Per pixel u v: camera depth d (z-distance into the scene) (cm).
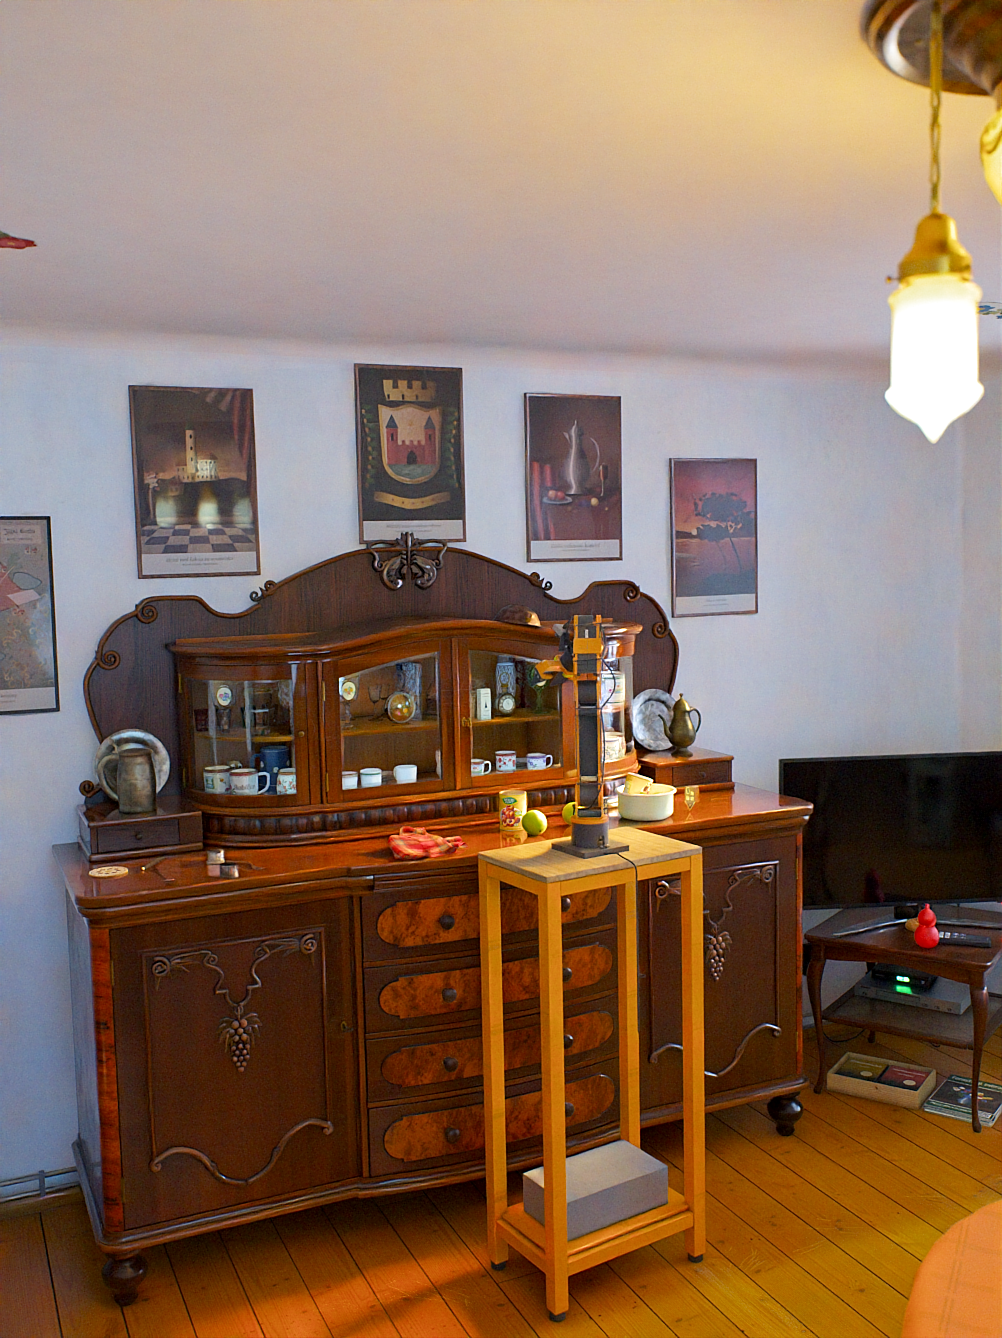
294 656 341.1
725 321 352.7
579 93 173.8
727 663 444.8
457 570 396.6
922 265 141.7
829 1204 353.8
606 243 259.1
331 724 346.1
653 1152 386.5
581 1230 312.0
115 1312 310.7
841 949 416.1
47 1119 360.3
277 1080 321.2
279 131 186.3
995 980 480.6
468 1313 306.9
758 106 180.5
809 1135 395.2
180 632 362.7
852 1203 354.0
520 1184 368.8
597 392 416.1
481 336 369.1
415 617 379.9
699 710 441.4
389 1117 331.9
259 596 370.8
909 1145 387.2
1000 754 423.7
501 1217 324.0
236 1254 335.2
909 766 421.6
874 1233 338.3
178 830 339.8
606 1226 316.4
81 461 351.3
